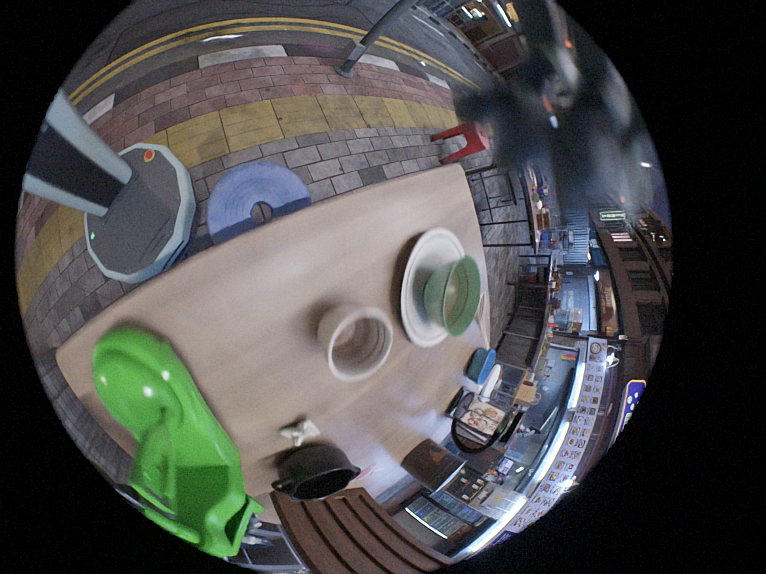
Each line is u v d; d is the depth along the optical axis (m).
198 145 0.680
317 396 0.192
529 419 3.245
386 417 0.247
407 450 0.290
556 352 2.663
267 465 0.151
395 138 1.273
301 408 0.182
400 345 0.253
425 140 1.457
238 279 0.158
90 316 0.363
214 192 0.380
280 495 0.137
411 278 0.242
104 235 0.328
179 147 0.634
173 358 0.105
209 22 0.496
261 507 0.067
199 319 0.139
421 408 0.293
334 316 0.165
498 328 2.471
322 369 0.196
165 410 0.071
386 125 1.238
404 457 0.289
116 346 0.067
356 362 0.174
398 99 1.325
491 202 2.194
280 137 0.883
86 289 0.364
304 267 0.188
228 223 0.403
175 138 0.615
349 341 0.201
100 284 0.426
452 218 0.316
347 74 1.059
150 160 0.411
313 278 0.193
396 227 0.246
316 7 0.904
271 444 0.159
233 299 0.155
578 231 3.118
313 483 0.156
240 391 0.151
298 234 0.185
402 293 0.225
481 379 0.375
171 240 0.477
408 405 0.272
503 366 2.059
